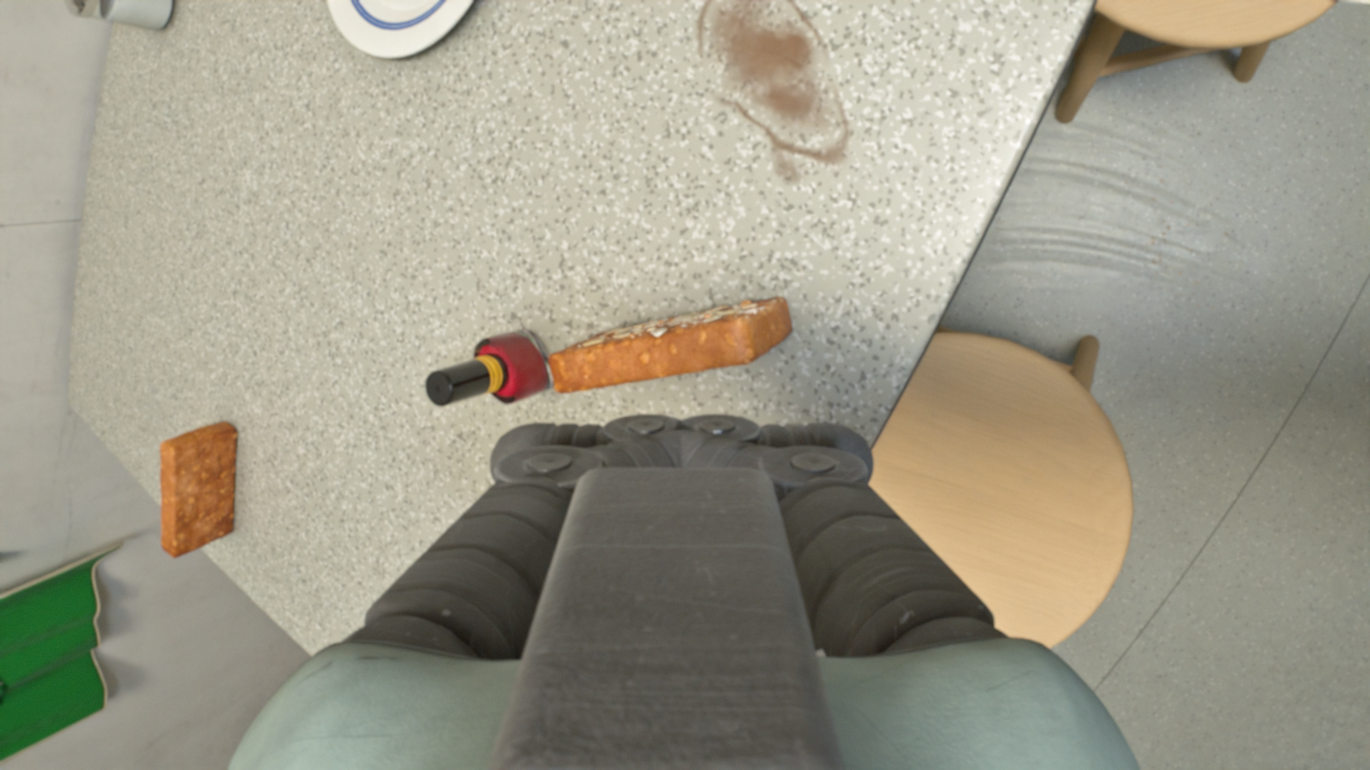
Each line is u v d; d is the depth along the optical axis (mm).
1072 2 293
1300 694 923
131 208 583
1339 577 879
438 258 451
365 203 467
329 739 56
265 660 1286
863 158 344
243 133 505
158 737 1089
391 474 502
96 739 953
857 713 57
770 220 367
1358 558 864
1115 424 980
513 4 399
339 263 486
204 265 549
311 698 60
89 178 608
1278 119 818
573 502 52
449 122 430
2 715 743
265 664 1292
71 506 773
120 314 618
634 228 396
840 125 345
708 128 370
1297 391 870
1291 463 888
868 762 52
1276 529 909
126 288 606
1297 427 877
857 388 366
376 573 529
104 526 832
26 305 624
